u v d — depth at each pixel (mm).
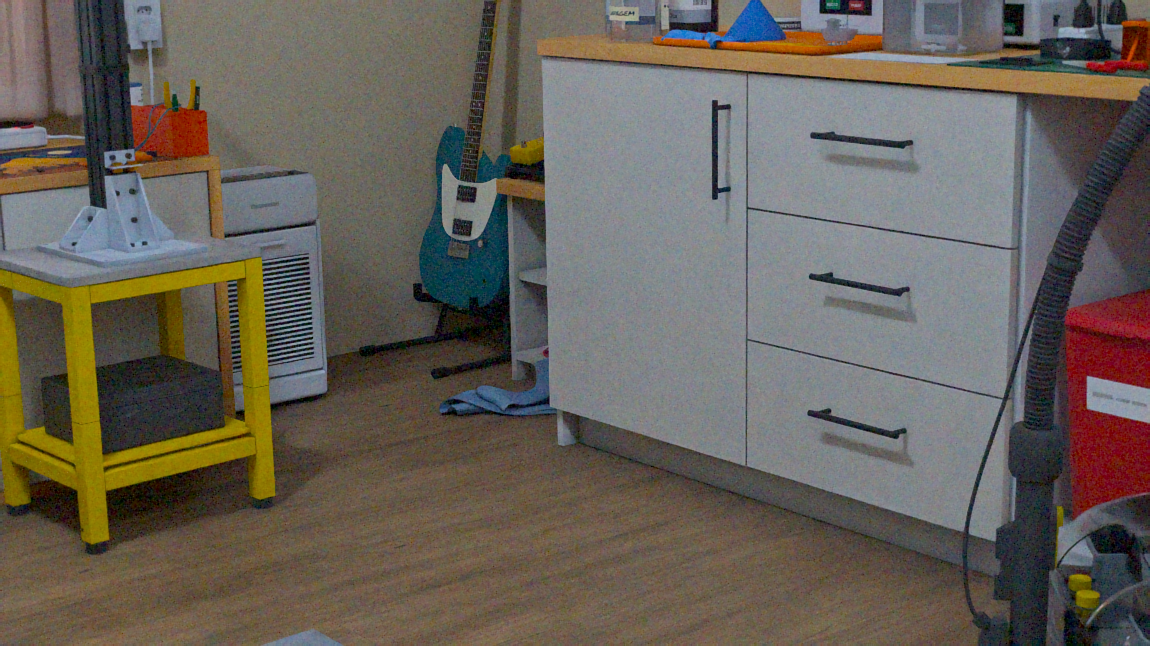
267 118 4191
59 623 2769
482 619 2754
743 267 3129
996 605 2771
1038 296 1905
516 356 4129
